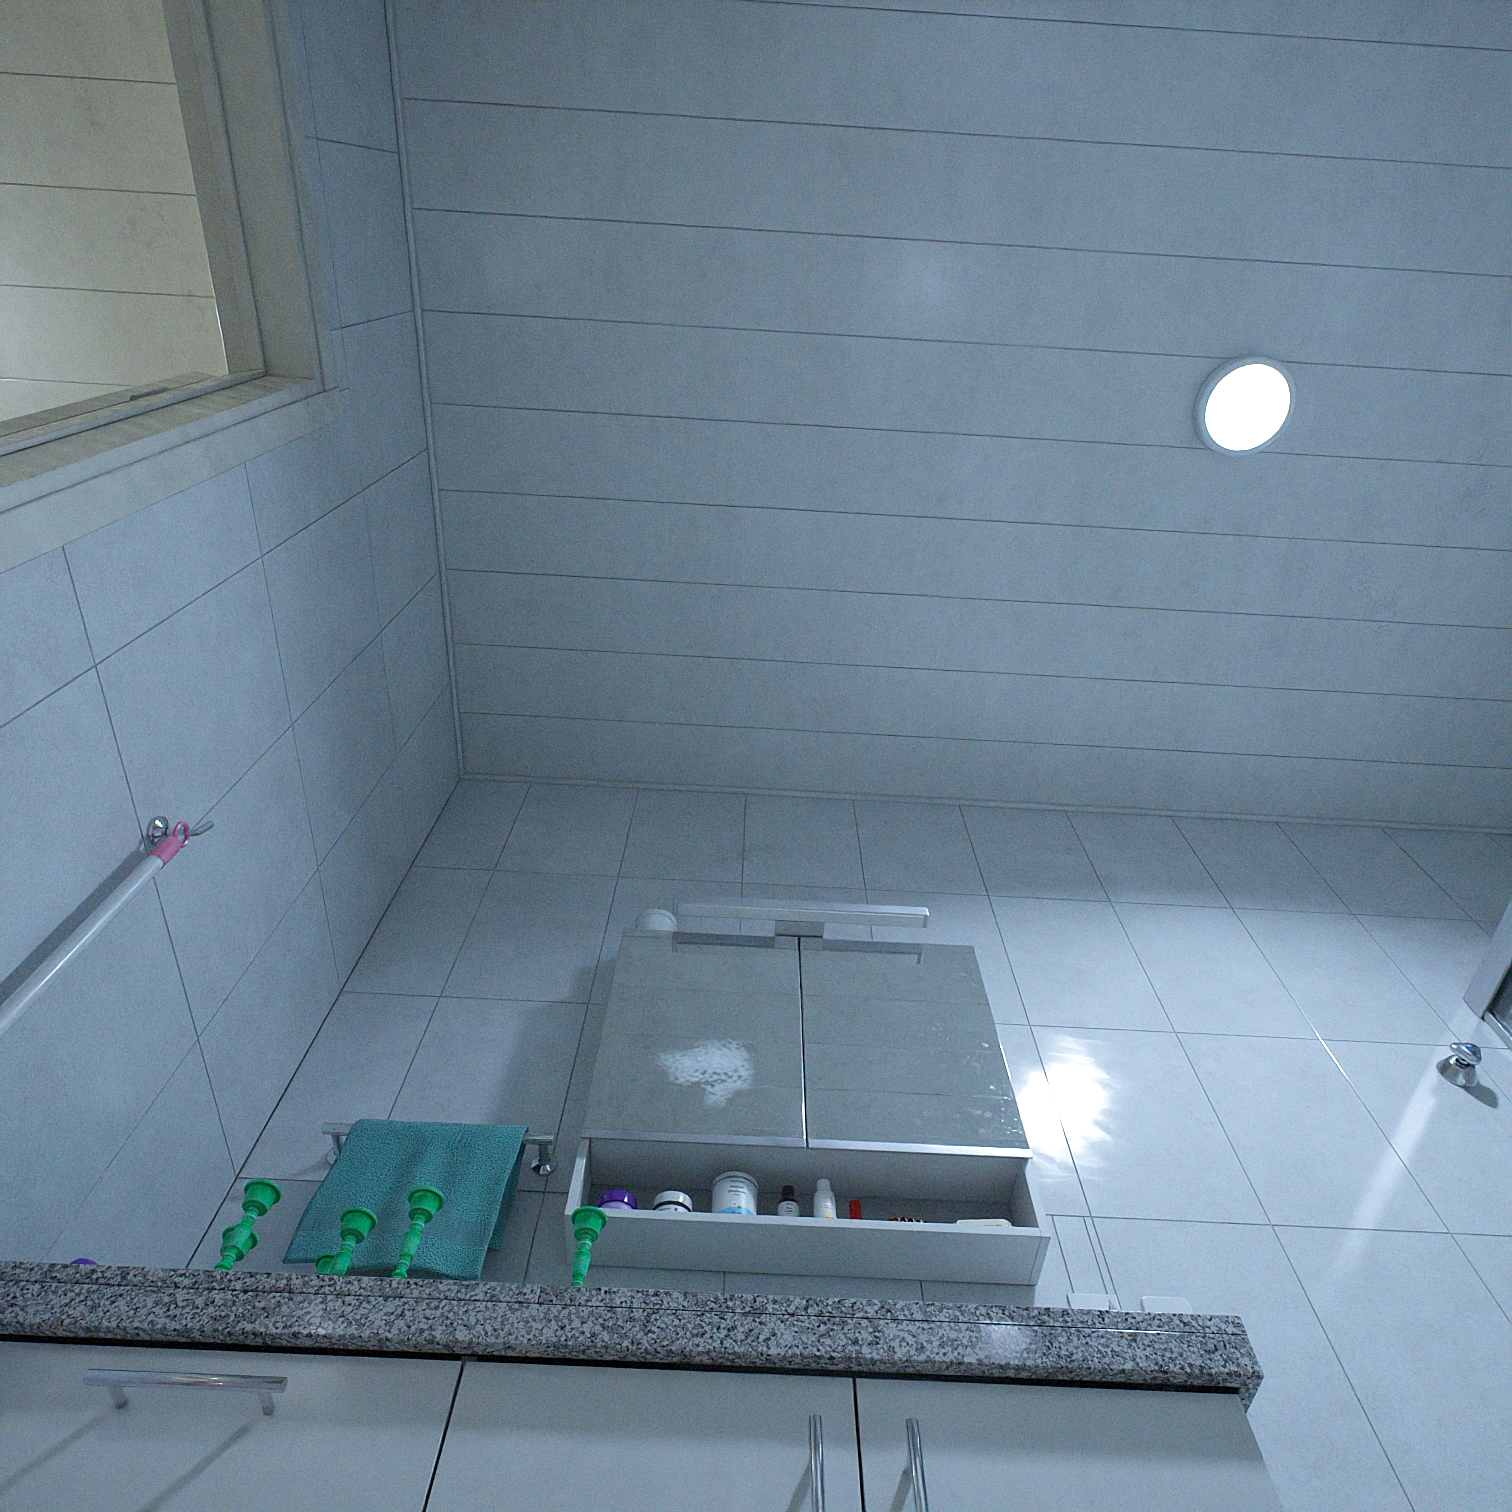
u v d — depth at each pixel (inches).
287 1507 32.15
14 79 81.47
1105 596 100.99
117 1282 37.51
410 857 95.57
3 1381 35.03
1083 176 83.96
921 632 102.97
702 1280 60.12
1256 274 87.28
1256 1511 33.61
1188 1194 67.53
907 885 97.58
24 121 82.82
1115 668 104.62
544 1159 65.95
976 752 109.37
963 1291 60.43
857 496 96.56
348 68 72.52
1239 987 86.82
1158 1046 79.86
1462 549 98.41
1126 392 91.91
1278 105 81.51
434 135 83.02
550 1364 39.49
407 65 80.79
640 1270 60.47
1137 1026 81.77
